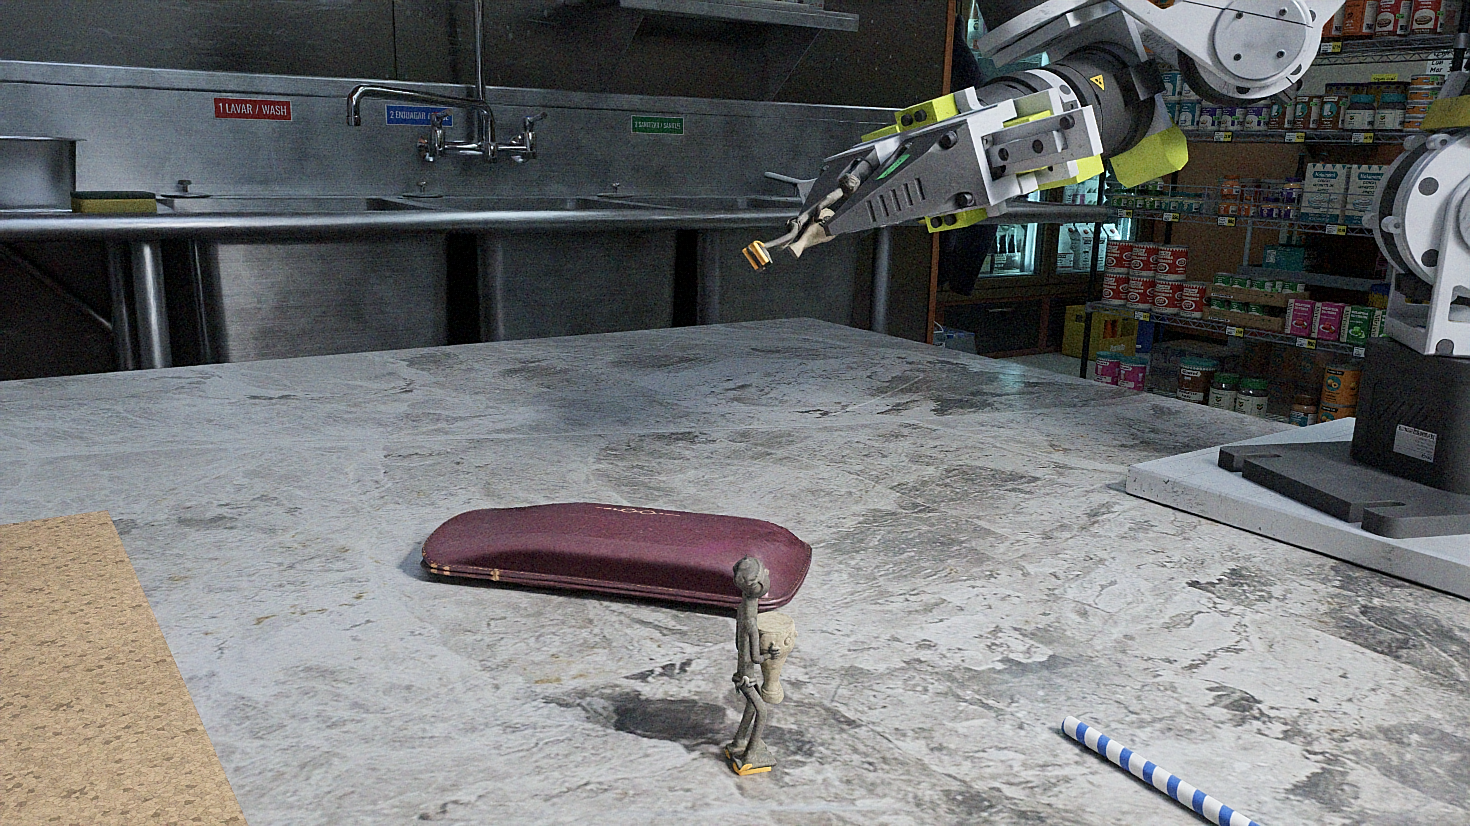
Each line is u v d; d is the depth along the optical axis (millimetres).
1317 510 553
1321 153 5161
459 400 809
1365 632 452
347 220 1680
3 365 2041
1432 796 336
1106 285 4198
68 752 331
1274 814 324
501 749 347
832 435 740
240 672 392
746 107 2732
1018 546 540
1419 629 457
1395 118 3284
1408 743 366
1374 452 598
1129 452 718
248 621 433
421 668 398
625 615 448
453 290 2006
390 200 2135
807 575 496
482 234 1885
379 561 498
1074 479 655
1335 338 3493
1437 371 556
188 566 486
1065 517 585
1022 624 450
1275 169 5626
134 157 2043
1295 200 3546
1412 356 571
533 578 463
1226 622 458
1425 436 566
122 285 2022
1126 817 321
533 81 2476
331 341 1777
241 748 343
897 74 3028
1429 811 328
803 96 2876
